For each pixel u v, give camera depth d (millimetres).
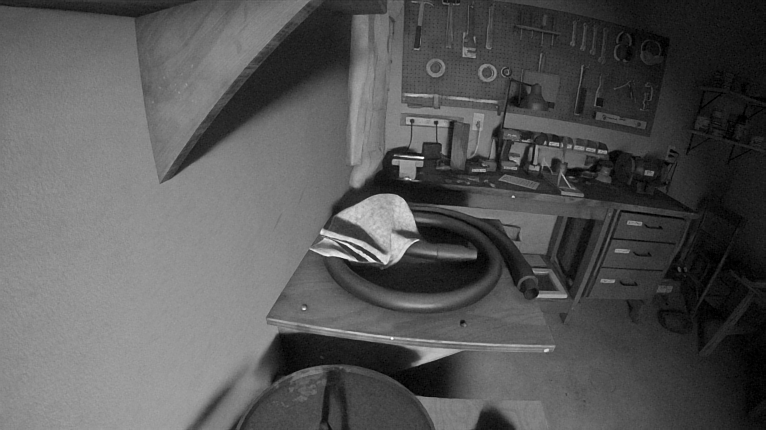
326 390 398
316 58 615
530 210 1495
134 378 213
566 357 1531
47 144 134
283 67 471
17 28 98
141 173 222
